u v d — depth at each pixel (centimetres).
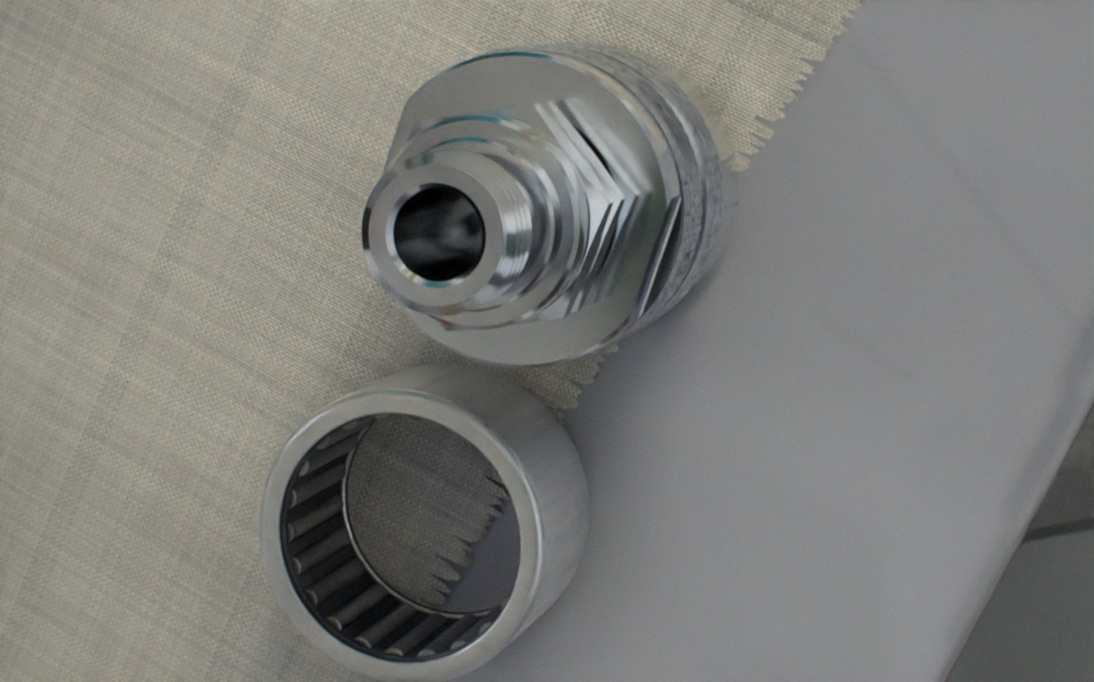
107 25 27.3
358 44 26.5
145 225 27.5
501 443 24.6
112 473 28.1
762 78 25.4
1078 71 24.6
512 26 26.0
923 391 25.5
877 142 25.2
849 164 25.4
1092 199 24.7
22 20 27.6
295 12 26.7
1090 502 35.1
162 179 27.4
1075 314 24.9
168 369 27.7
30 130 27.8
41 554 28.5
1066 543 34.0
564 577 25.9
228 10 26.9
